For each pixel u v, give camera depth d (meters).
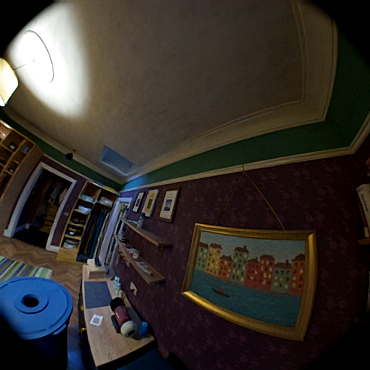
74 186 1.866
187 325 0.282
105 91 0.569
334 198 0.192
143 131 1.018
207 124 0.809
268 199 0.423
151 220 0.977
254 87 0.423
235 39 0.210
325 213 0.207
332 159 0.229
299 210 0.298
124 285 0.731
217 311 0.264
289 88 0.321
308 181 0.307
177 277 0.504
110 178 2.738
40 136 1.053
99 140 1.257
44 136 1.129
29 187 0.904
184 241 0.623
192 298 0.361
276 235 0.313
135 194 1.654
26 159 0.715
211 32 0.205
